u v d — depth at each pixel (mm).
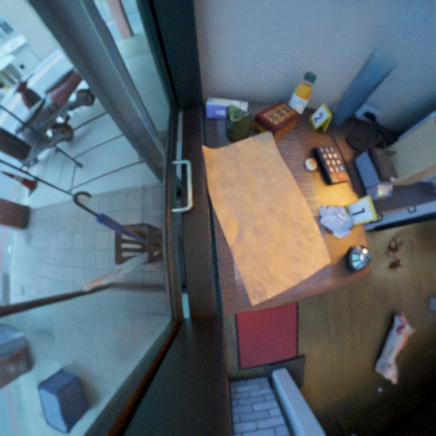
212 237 1144
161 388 81
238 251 338
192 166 347
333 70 296
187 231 307
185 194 328
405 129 441
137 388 73
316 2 128
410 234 1132
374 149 307
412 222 580
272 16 182
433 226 1121
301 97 367
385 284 1010
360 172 381
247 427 414
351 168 398
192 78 305
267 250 337
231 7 169
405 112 343
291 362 877
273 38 240
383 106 364
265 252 336
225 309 307
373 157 312
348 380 734
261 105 469
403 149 286
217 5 165
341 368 800
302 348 933
